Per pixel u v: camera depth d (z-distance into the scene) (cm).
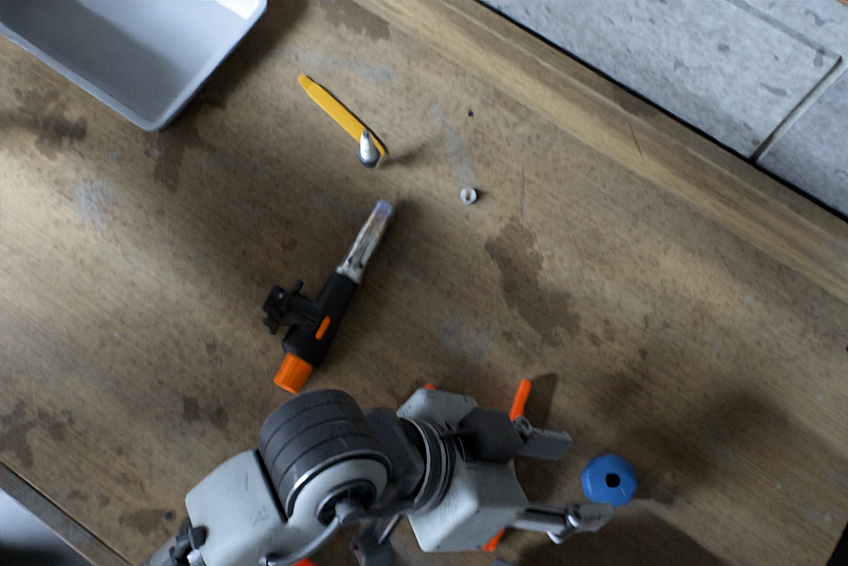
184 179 79.4
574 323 75.8
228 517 45.4
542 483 71.5
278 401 73.3
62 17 84.2
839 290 75.5
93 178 79.3
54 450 71.8
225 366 74.1
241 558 44.9
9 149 80.1
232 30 84.0
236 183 79.4
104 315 75.4
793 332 75.8
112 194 78.9
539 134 81.4
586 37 71.7
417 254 77.5
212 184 79.3
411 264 77.2
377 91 82.6
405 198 79.2
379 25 84.8
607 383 74.2
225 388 73.6
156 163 79.9
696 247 78.1
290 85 82.6
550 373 74.4
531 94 79.5
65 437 72.1
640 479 71.7
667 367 74.7
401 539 70.0
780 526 70.8
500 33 74.4
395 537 70.0
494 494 51.3
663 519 70.8
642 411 73.5
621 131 75.3
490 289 76.6
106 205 78.5
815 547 70.3
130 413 72.8
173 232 77.8
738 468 72.1
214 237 77.8
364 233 75.2
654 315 76.1
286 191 79.2
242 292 76.2
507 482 53.4
